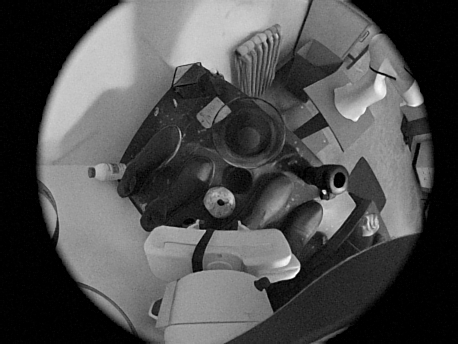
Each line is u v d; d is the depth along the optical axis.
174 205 0.298
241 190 0.338
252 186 0.336
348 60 1.063
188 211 0.366
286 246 0.147
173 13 0.198
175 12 0.198
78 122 0.204
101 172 0.280
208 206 0.331
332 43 0.615
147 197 0.382
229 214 0.330
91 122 0.248
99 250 0.178
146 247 0.111
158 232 0.152
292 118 1.144
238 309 0.050
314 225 0.292
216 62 0.527
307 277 0.326
